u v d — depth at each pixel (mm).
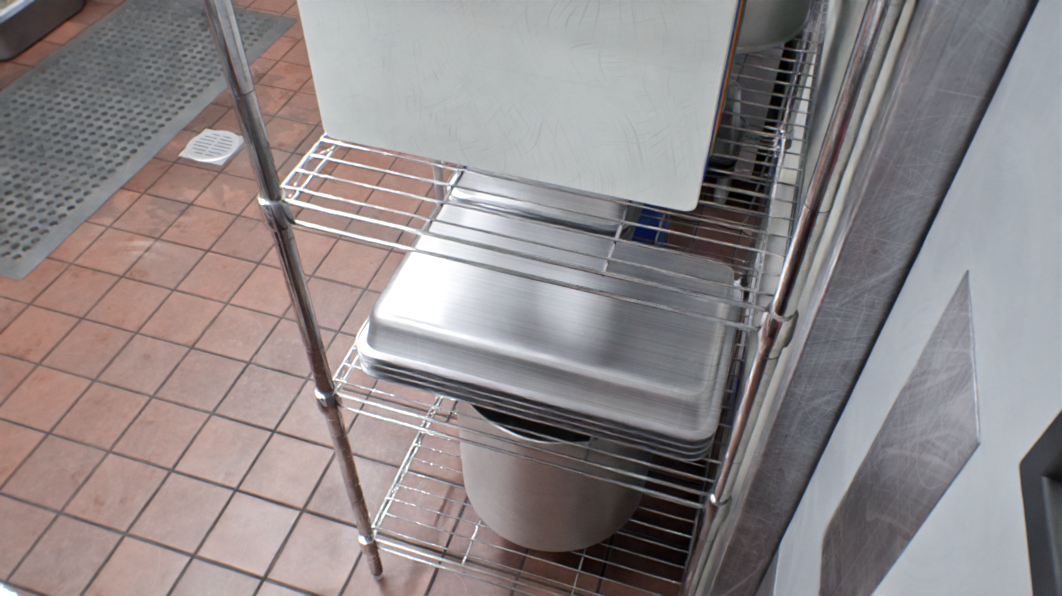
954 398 425
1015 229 398
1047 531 288
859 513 568
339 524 1714
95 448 1832
